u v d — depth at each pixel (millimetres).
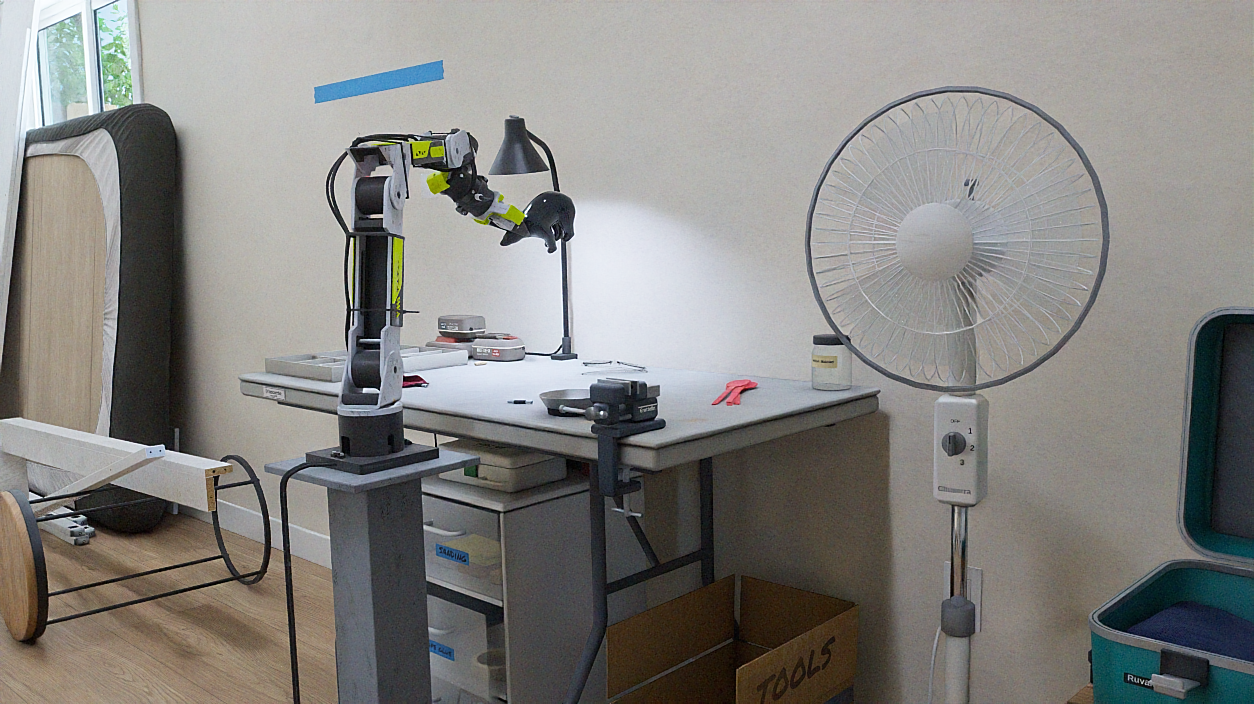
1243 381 1495
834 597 2042
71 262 3947
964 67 1758
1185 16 1522
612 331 2381
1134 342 1617
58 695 2418
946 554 1870
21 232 4336
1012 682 1808
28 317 4275
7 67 4388
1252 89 1473
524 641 1915
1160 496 1613
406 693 1592
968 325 1516
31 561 2616
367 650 1555
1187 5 1518
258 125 3371
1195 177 1535
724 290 2151
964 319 1515
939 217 1397
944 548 1872
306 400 2102
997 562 1806
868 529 1975
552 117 2444
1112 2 1588
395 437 1554
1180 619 1284
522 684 1918
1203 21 1506
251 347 3550
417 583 1596
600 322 2404
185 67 3681
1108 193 1621
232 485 3014
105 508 2779
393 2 2817
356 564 1550
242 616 2911
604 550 1789
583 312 2438
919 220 1412
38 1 4277
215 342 3729
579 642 2019
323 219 3161
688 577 2298
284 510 1477
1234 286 1514
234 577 3028
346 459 1519
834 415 1795
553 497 1948
